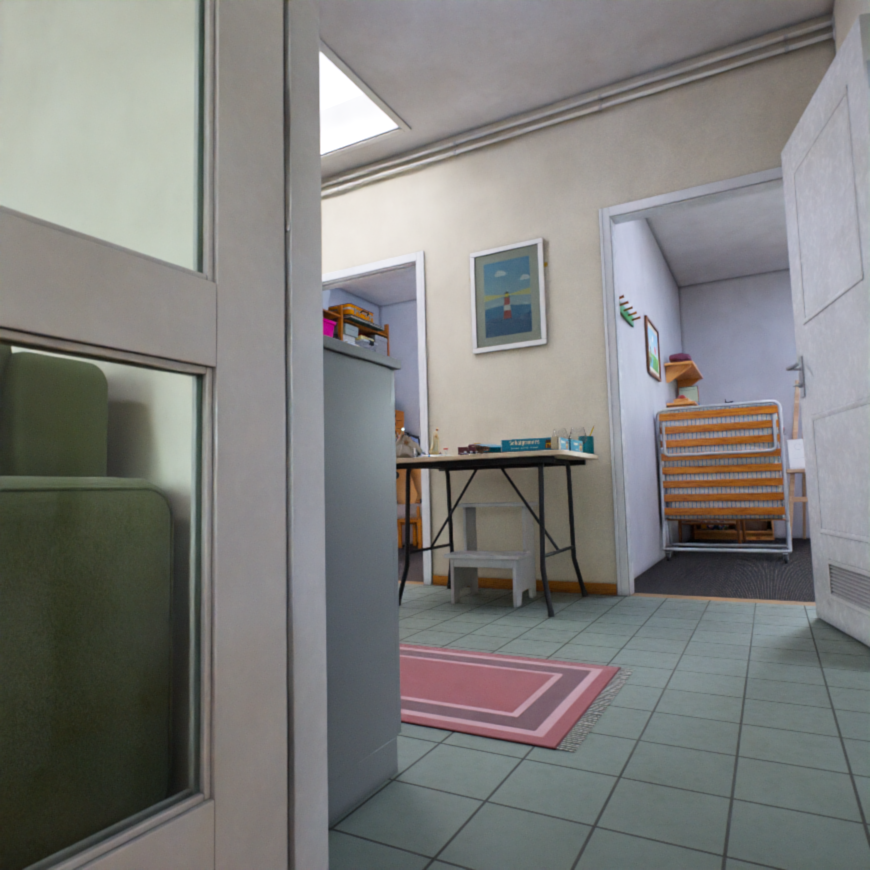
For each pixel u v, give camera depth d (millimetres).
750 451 4544
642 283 4845
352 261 4249
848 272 2135
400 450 3183
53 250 572
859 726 1447
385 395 1322
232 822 699
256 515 759
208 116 744
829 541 2426
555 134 3607
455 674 1922
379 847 1004
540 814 1093
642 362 4615
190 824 654
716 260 6234
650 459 4657
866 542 2088
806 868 921
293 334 889
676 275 6649
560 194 3570
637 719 1526
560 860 956
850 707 1570
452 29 3021
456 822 1074
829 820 1050
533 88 3482
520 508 3566
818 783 1179
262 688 749
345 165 4247
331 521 1134
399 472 6783
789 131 3033
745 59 3109
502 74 3358
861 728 1435
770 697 1658
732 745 1360
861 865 925
